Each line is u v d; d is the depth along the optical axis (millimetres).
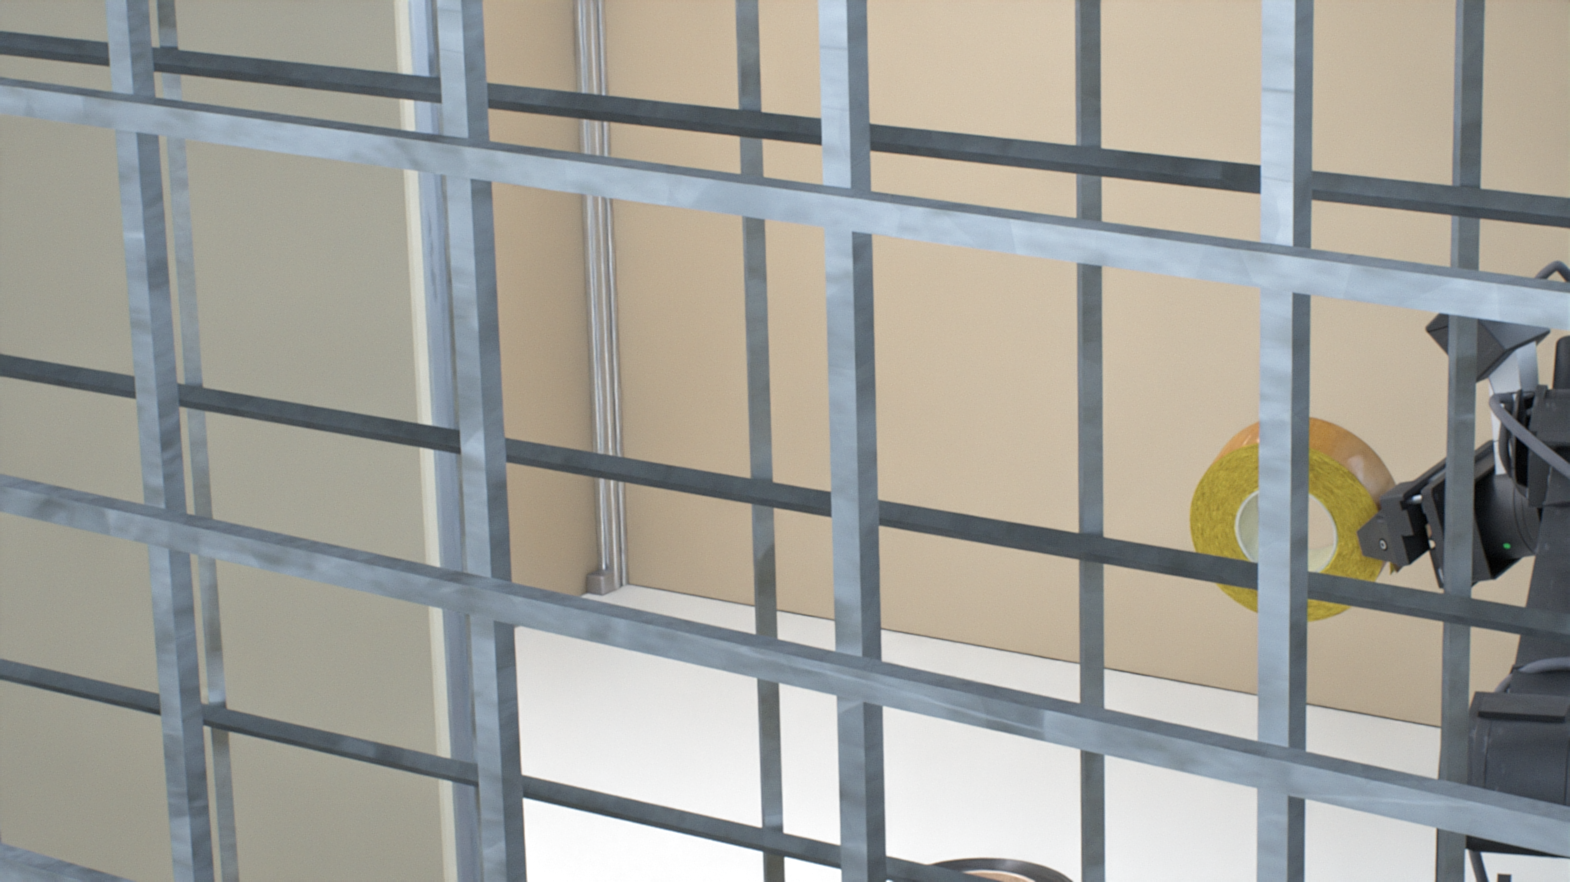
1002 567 3350
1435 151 3038
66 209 1190
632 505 3545
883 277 3338
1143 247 373
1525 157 3000
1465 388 466
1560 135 2980
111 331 1193
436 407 1143
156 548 470
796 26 3319
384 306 1134
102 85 1169
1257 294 3152
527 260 3405
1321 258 363
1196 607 3258
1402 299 358
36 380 593
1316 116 3084
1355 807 375
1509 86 2991
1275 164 366
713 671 3339
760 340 521
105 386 583
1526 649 2058
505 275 3381
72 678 605
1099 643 504
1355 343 3117
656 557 3545
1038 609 3342
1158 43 3141
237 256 1159
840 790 417
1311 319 3132
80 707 1243
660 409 3500
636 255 3470
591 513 3539
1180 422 3221
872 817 416
